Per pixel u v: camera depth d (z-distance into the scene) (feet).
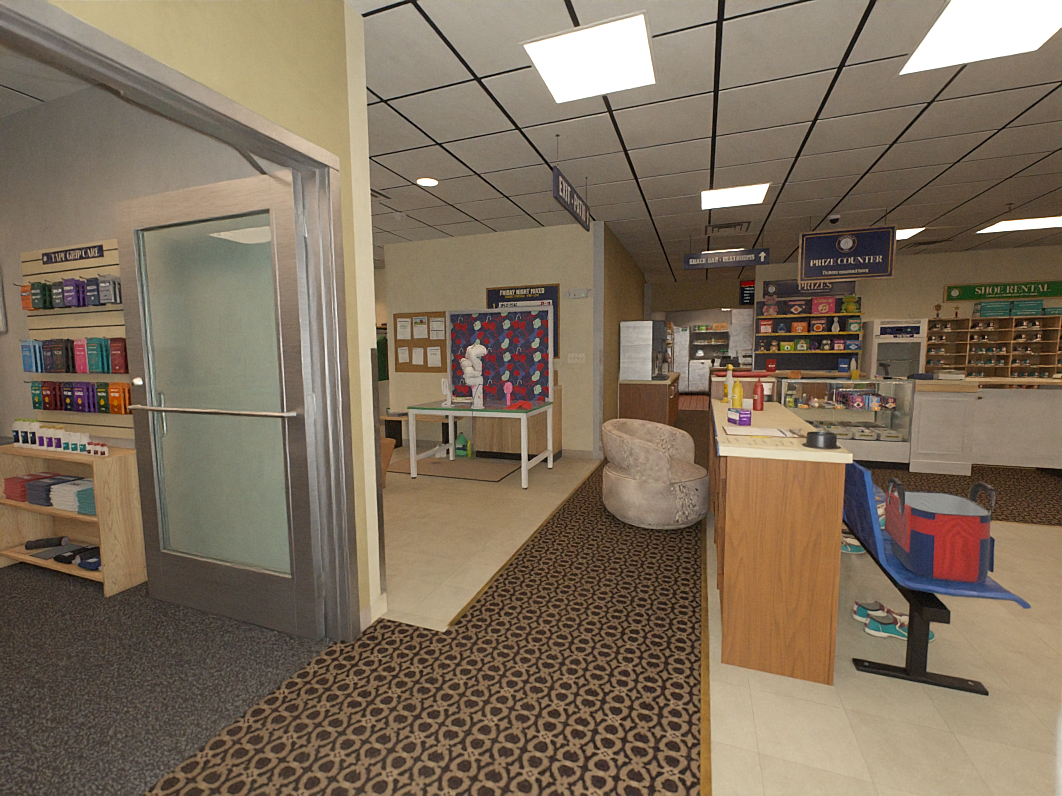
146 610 7.695
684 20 6.883
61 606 7.846
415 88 8.573
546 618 7.344
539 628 7.079
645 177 13.123
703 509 10.928
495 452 18.483
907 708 5.429
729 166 12.402
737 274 29.872
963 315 23.725
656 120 9.857
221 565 7.331
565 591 8.167
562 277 18.056
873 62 7.953
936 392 15.468
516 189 13.931
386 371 24.728
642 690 5.761
